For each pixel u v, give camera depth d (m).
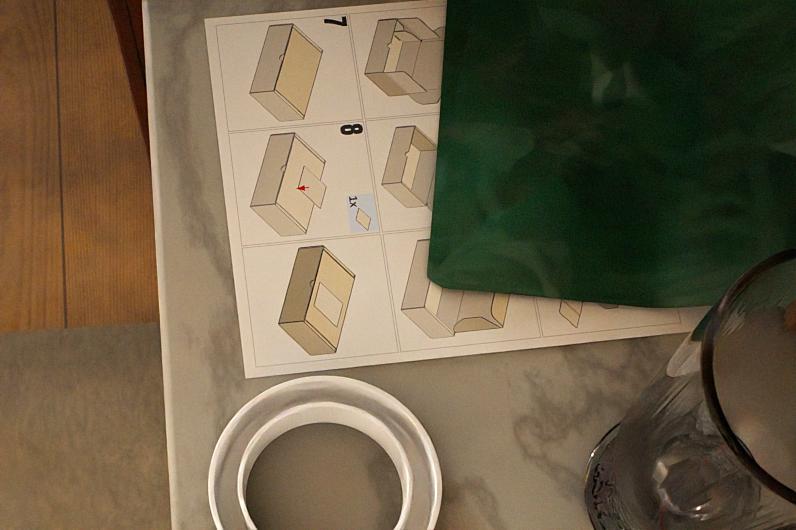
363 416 0.363
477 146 0.403
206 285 0.393
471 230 0.394
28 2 1.300
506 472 0.379
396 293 0.394
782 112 0.382
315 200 0.402
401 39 0.420
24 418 1.171
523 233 0.393
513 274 0.392
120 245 1.225
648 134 0.409
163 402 1.180
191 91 0.412
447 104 0.411
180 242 0.397
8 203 1.233
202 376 0.384
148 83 0.414
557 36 0.413
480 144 0.404
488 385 0.387
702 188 0.396
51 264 1.216
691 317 0.395
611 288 0.394
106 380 1.184
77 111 1.266
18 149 1.251
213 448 0.377
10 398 1.176
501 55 0.417
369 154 0.407
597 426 0.384
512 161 0.399
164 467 1.162
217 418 0.380
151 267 1.219
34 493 1.150
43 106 1.266
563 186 0.396
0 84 1.271
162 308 0.391
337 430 0.381
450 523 0.373
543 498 0.377
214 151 0.406
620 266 0.397
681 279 0.391
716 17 0.409
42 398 1.177
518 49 0.416
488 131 0.407
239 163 0.405
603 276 0.395
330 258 0.396
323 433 0.380
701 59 0.411
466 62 0.416
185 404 0.381
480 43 0.418
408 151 0.408
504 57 0.416
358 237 0.399
